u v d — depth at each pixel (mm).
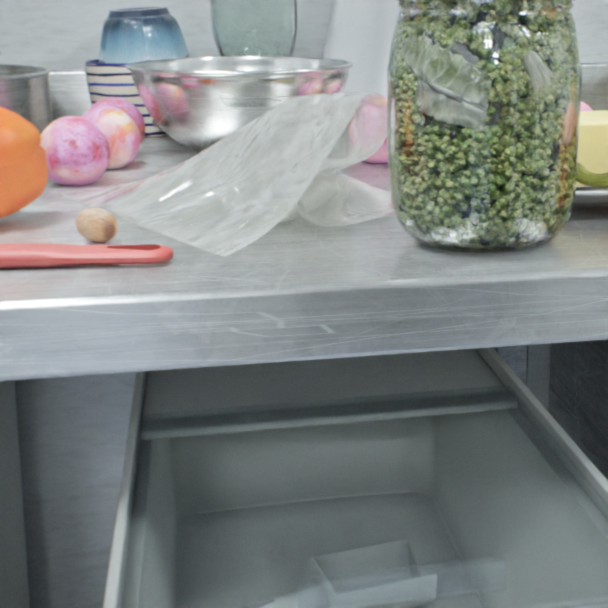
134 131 851
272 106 859
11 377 497
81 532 1260
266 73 840
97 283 520
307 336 521
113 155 841
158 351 508
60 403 1216
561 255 574
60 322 495
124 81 1014
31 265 543
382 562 1024
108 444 1240
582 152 704
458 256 573
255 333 515
